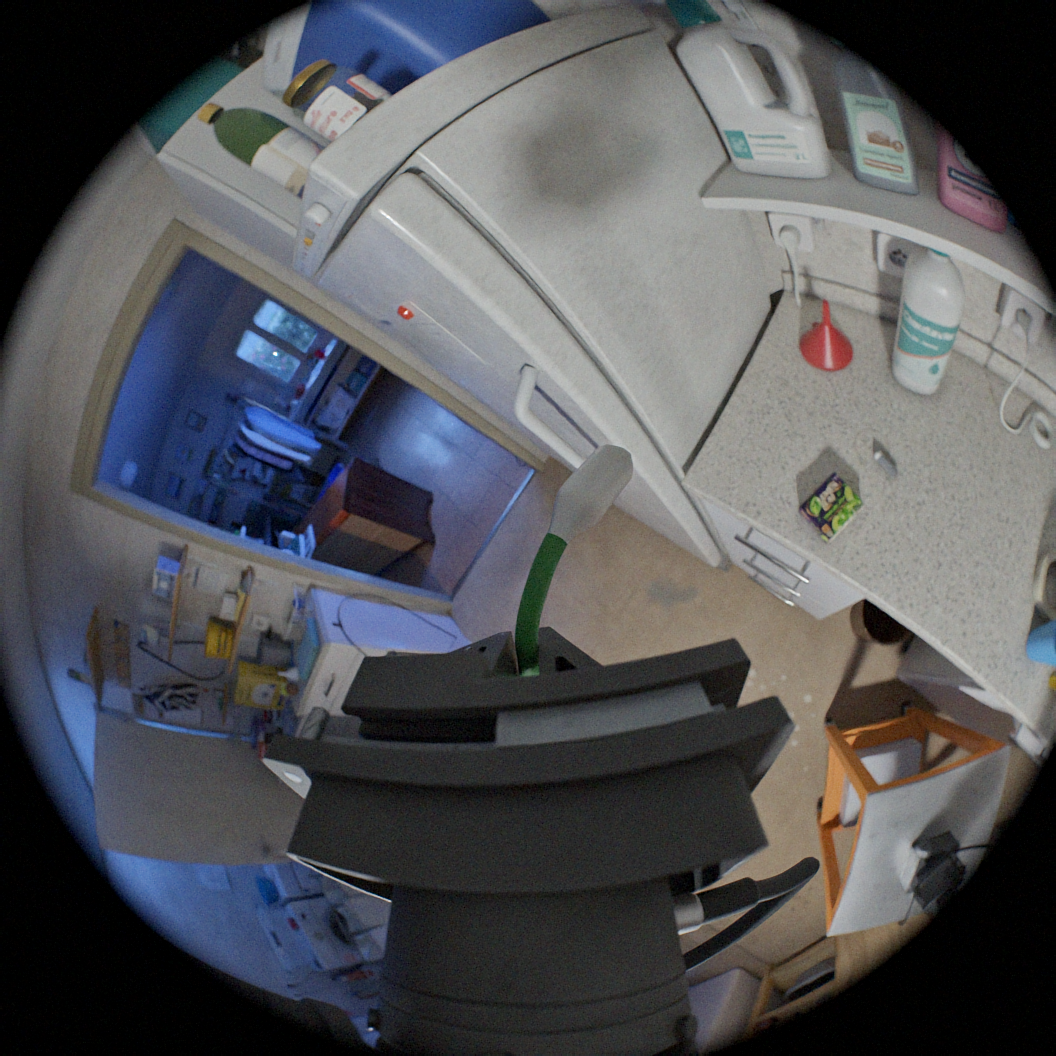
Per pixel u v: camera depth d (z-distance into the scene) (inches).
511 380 19.96
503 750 2.06
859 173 6.37
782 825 30.67
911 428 14.42
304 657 49.57
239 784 47.06
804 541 17.93
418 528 92.29
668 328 17.37
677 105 9.31
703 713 2.14
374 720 2.75
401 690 2.64
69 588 22.72
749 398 22.68
